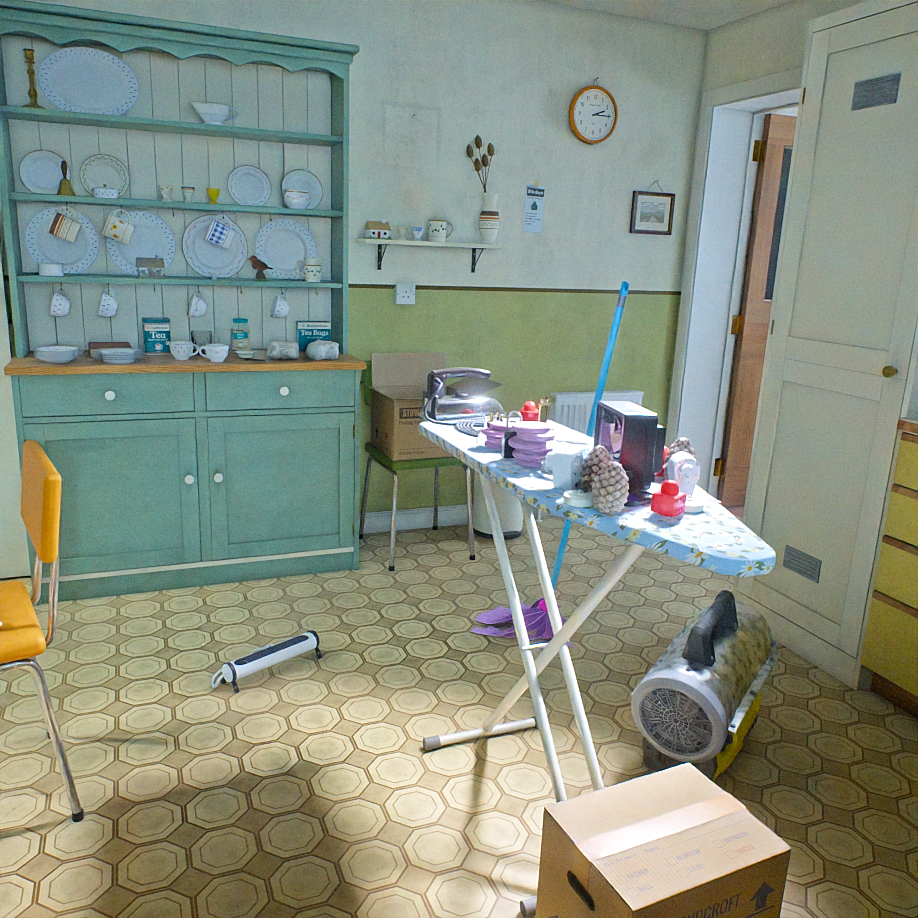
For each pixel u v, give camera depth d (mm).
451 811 1949
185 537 3081
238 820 1889
